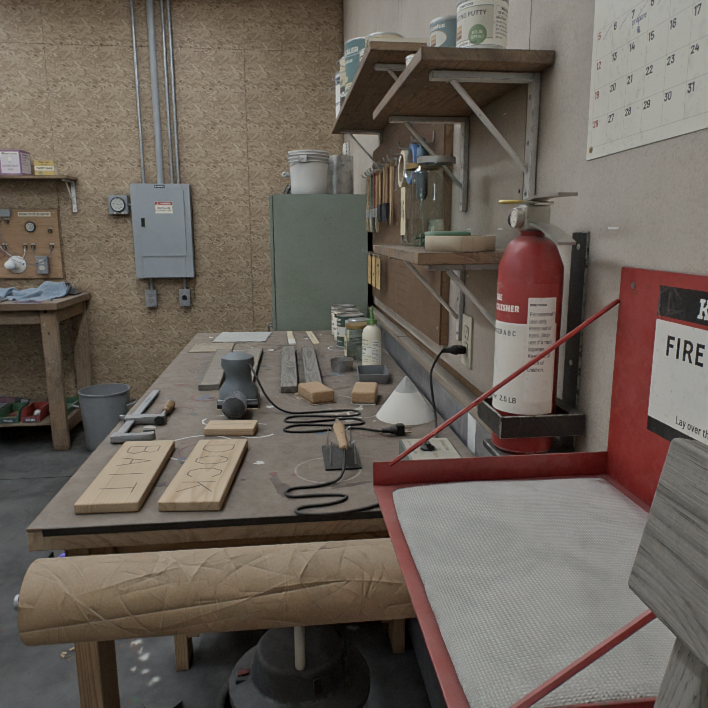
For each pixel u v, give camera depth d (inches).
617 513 25.85
